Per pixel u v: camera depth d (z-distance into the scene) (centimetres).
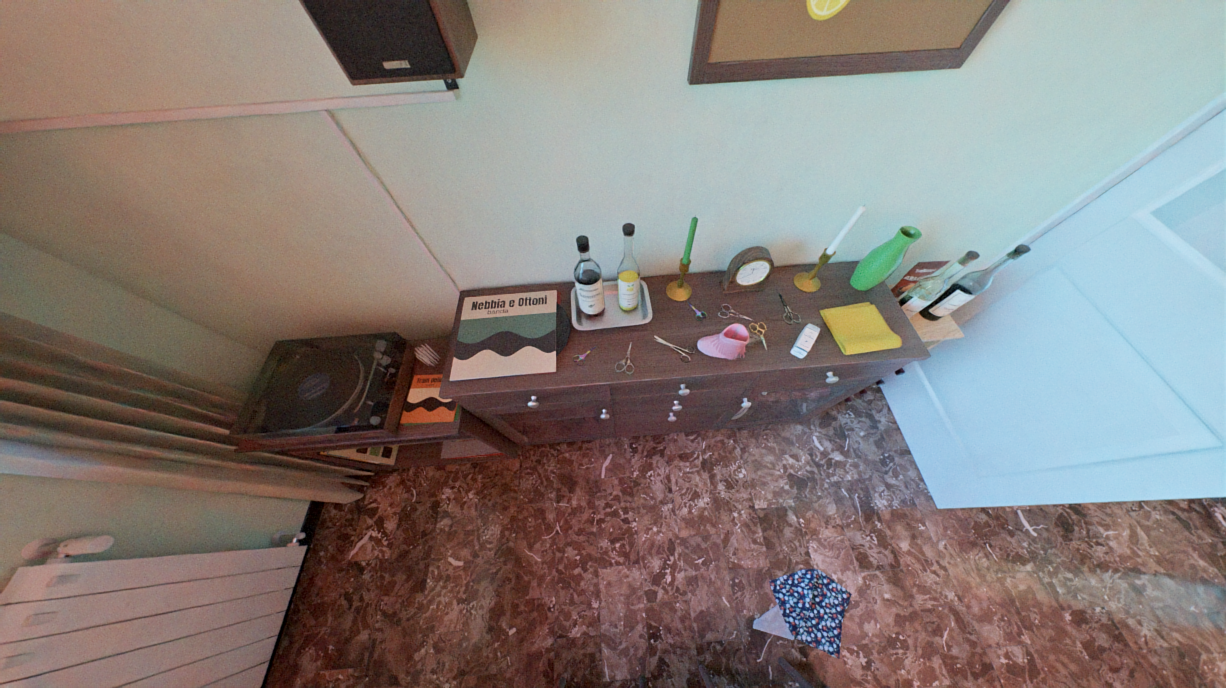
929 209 91.9
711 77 58.0
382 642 125.9
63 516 80.1
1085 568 133.1
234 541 115.4
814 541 139.9
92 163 63.6
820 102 65.0
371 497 151.9
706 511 146.4
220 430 94.7
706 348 88.4
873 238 100.3
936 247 106.4
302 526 140.0
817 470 154.0
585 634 126.1
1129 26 57.9
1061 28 57.4
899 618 126.6
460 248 90.6
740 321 96.2
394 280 99.6
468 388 87.3
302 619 129.8
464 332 94.1
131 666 81.8
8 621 67.2
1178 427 80.8
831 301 99.1
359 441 98.5
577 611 129.6
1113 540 137.7
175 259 85.9
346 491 140.2
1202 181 76.3
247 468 103.6
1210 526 139.3
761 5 50.5
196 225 77.6
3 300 74.4
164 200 71.5
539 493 151.4
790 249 101.7
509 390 86.8
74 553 75.0
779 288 101.9
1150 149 79.4
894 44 56.2
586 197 79.6
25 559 74.3
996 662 119.7
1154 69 64.4
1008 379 116.0
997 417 120.0
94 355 78.5
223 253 85.4
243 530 118.5
